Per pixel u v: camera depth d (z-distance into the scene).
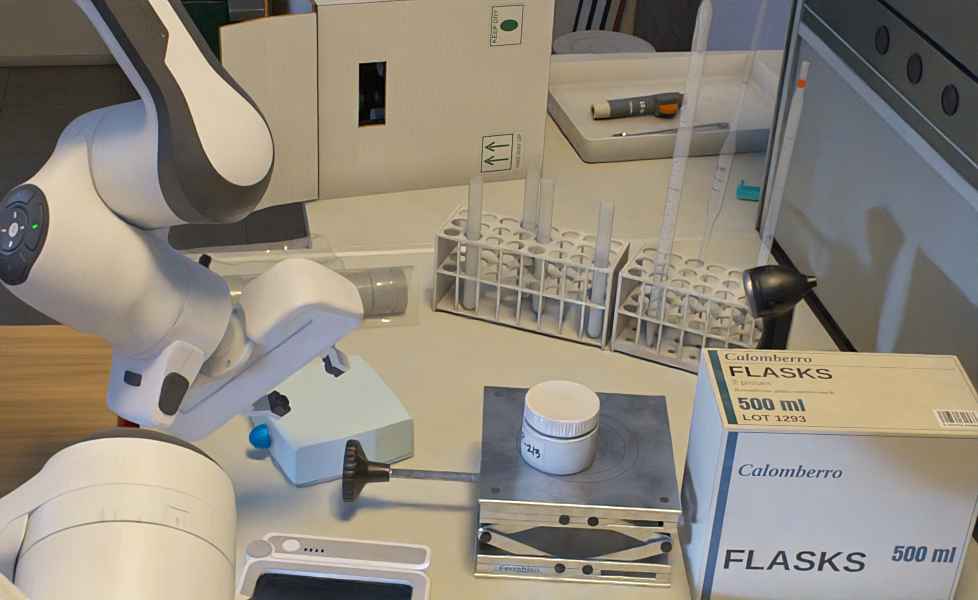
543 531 1.310
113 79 4.420
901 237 1.465
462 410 1.471
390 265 1.716
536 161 1.925
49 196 1.019
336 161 1.829
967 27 1.312
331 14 1.730
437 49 1.797
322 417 1.368
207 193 1.024
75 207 1.030
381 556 1.245
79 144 1.067
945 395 1.196
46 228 1.008
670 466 1.269
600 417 1.326
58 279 1.019
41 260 1.009
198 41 1.033
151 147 1.025
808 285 1.363
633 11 4.768
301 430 1.349
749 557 1.209
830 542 1.204
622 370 1.550
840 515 1.189
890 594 1.234
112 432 0.659
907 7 1.421
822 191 1.647
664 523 1.224
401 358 1.547
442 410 1.469
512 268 1.617
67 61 4.486
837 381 1.205
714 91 2.221
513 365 1.547
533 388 1.261
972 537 1.341
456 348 1.569
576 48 3.868
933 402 1.186
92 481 0.635
